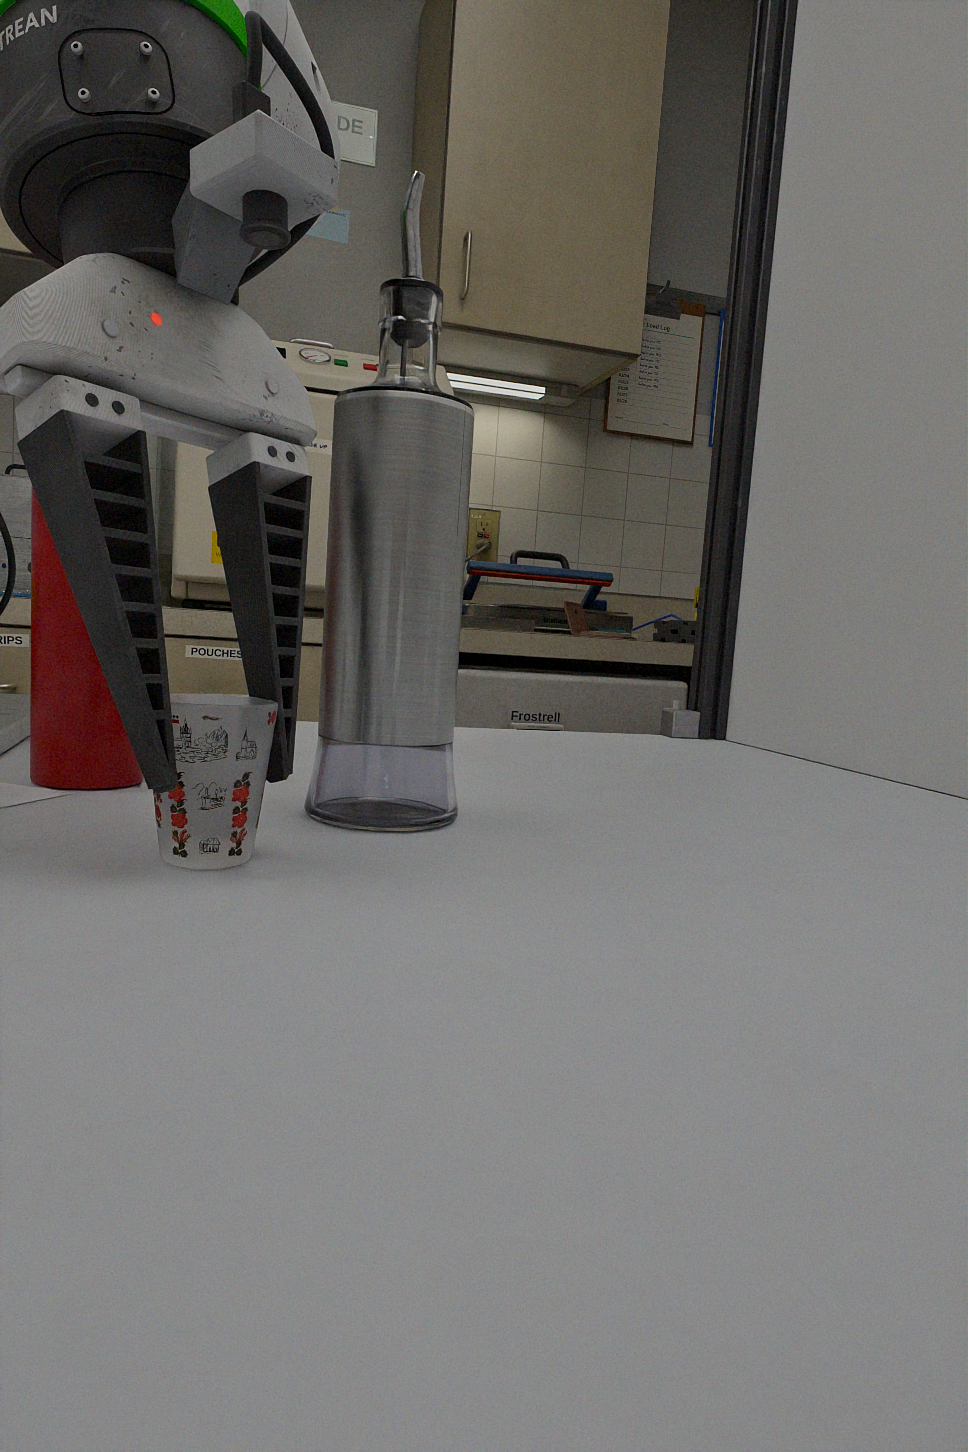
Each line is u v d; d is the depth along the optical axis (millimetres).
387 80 1869
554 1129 169
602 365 1815
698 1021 222
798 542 814
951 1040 221
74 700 442
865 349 739
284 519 376
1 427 1749
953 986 258
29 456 303
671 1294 128
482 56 1601
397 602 394
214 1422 103
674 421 2116
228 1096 173
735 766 715
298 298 1873
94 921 264
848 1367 117
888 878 381
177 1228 135
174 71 310
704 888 346
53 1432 100
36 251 357
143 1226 135
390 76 1870
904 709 683
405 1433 103
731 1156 164
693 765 704
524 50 1620
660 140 2043
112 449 320
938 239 667
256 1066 185
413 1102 175
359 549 394
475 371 1902
